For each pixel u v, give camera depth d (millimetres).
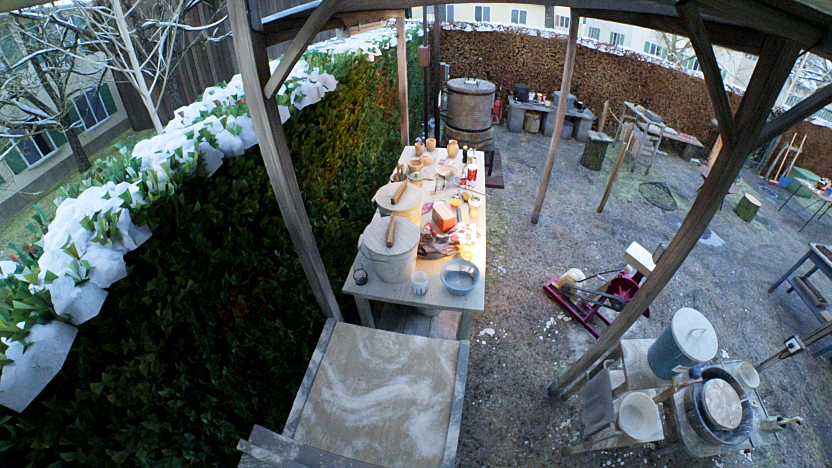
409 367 1074
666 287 2104
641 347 1013
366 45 1981
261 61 625
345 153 1753
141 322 556
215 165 762
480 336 1998
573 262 2469
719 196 538
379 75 2181
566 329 1962
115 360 559
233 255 956
